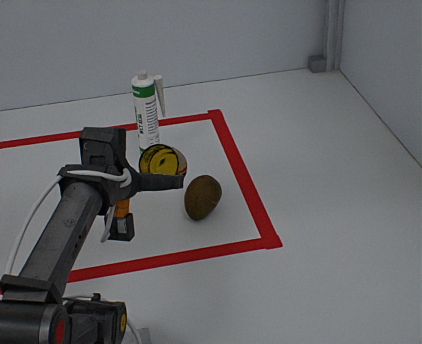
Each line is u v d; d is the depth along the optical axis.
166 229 1.416
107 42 1.807
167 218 1.445
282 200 1.477
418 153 1.558
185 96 1.870
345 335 1.167
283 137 1.680
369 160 1.583
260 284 1.275
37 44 1.771
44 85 1.838
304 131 1.697
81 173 0.951
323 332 1.174
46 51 1.786
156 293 1.268
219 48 1.883
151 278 1.301
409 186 1.496
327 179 1.531
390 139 1.650
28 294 0.768
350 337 1.163
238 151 1.638
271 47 1.914
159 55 1.858
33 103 1.861
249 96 1.853
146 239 1.394
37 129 1.765
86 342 0.921
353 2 1.783
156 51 1.850
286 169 1.570
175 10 1.796
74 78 1.845
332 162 1.584
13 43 1.756
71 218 0.889
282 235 1.384
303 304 1.229
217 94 1.871
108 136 1.010
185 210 1.465
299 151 1.627
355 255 1.326
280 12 1.861
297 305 1.228
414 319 1.188
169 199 1.499
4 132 1.761
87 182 0.947
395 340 1.153
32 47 1.773
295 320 1.199
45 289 0.771
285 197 1.485
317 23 1.902
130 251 1.366
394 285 1.257
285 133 1.694
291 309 1.221
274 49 1.920
